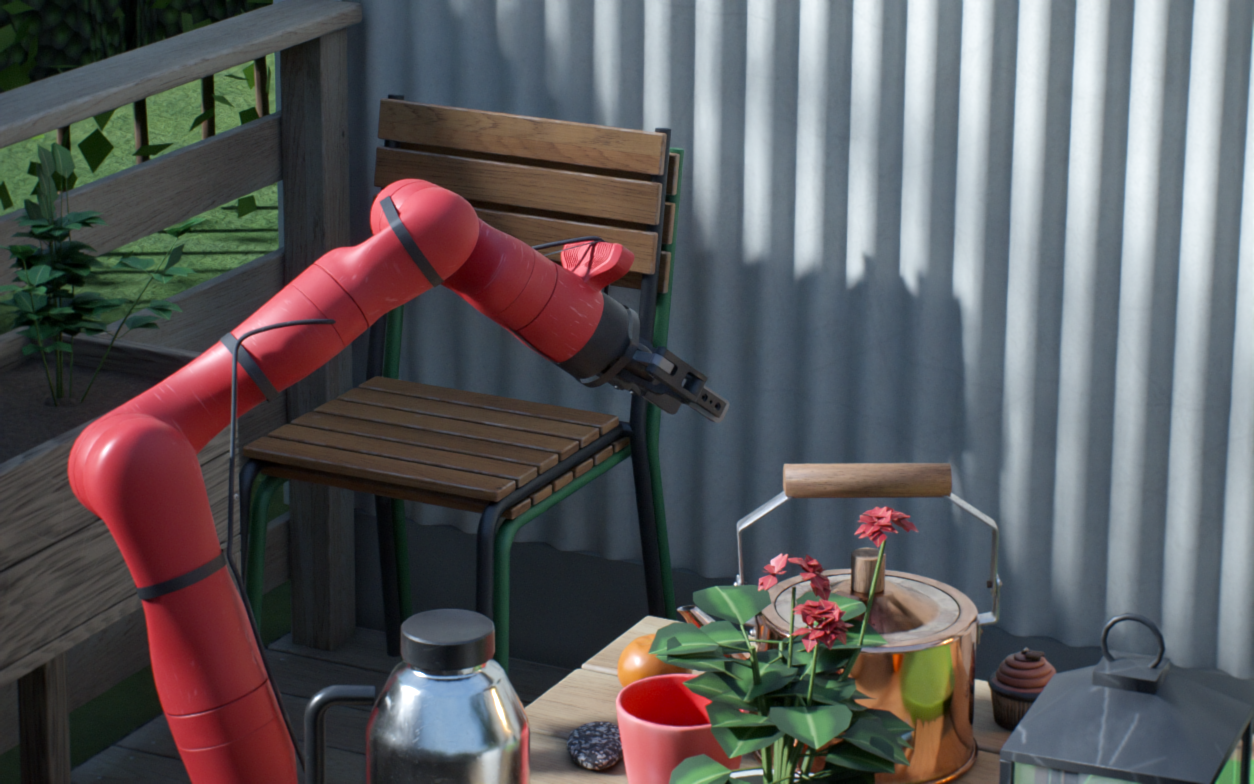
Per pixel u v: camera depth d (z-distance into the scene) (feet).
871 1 14.708
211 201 15.379
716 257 15.351
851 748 7.913
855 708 8.013
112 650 15.139
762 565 15.631
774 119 15.061
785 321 15.324
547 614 16.223
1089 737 7.568
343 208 15.972
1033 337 14.751
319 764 8.546
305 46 15.652
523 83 15.590
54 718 13.982
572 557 16.083
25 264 12.923
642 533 15.011
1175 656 14.825
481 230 9.553
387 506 15.637
